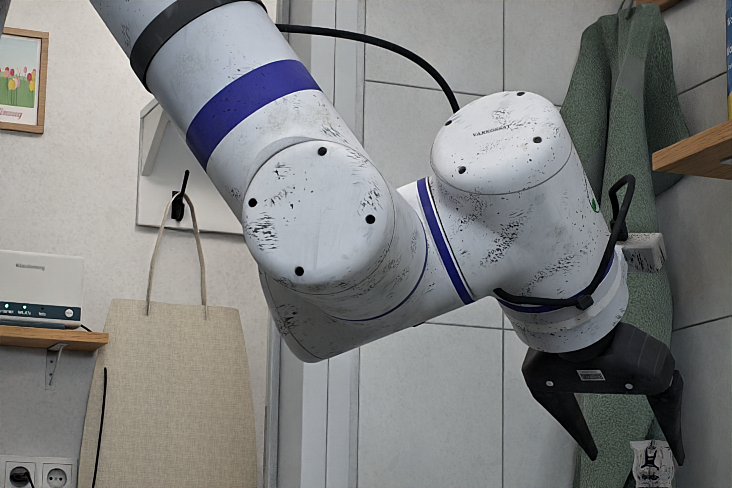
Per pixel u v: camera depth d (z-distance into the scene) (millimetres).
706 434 2184
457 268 1314
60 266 3480
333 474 2163
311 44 2254
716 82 2234
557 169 1283
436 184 1321
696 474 2197
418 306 1329
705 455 2182
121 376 3536
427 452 2218
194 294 3672
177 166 3688
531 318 1367
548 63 2381
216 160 1223
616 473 2107
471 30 2346
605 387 1448
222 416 3601
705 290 2215
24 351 3523
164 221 3624
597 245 1341
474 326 2275
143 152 3654
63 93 3645
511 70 2358
